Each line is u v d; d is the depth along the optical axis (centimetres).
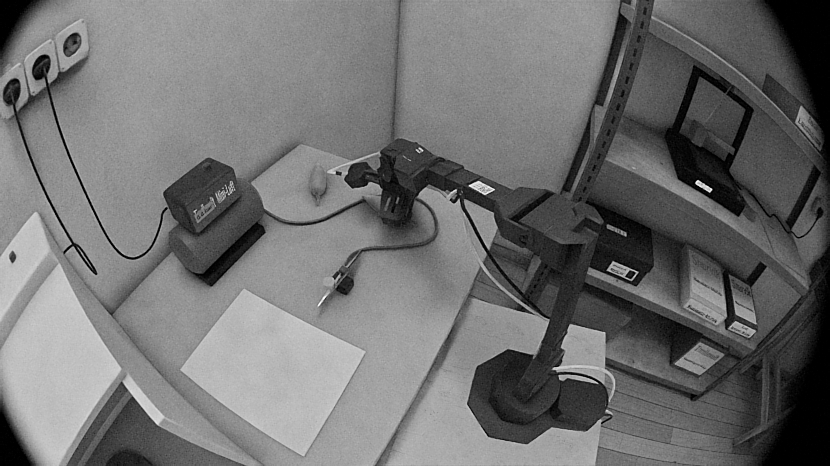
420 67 134.6
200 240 59.3
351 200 85.1
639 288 102.2
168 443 41.3
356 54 110.0
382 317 63.4
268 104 84.5
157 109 55.0
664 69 84.9
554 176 136.5
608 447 105.8
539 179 141.1
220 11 57.1
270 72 79.9
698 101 82.9
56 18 23.0
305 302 64.6
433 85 137.4
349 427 48.8
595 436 56.8
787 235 66.9
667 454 96.1
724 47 62.7
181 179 57.6
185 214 54.2
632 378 127.9
